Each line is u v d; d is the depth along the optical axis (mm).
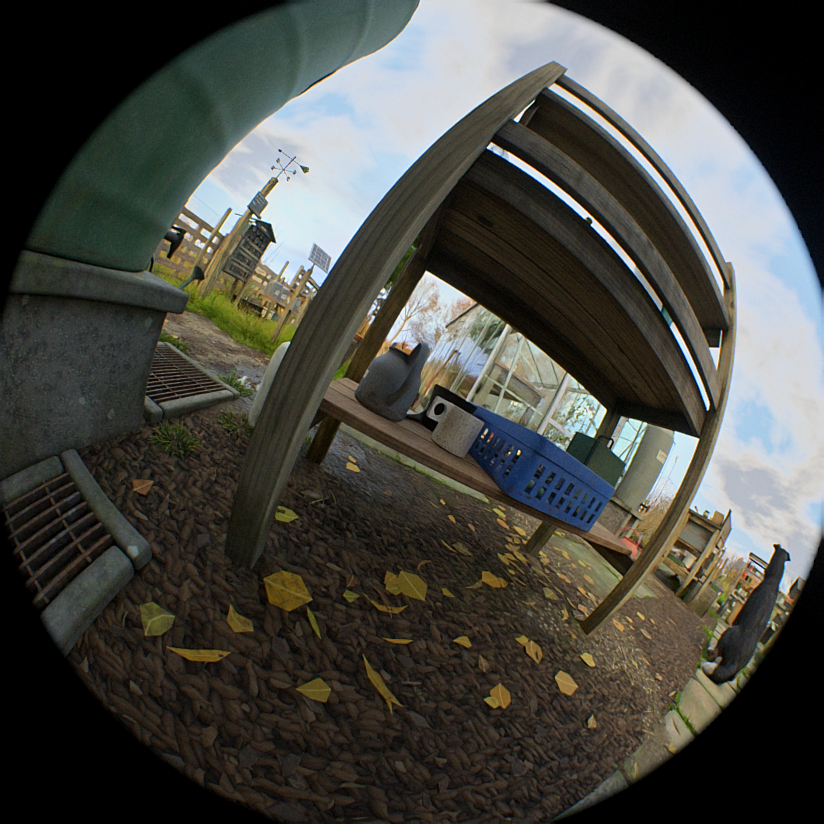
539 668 312
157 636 98
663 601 865
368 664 241
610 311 452
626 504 1742
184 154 119
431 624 376
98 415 202
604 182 342
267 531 321
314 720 124
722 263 295
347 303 244
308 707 139
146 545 170
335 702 162
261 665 163
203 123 95
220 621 183
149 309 258
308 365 252
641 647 386
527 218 294
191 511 302
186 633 133
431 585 493
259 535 284
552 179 255
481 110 193
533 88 171
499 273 625
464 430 480
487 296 721
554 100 192
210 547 274
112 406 237
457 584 535
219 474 431
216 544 287
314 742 93
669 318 408
